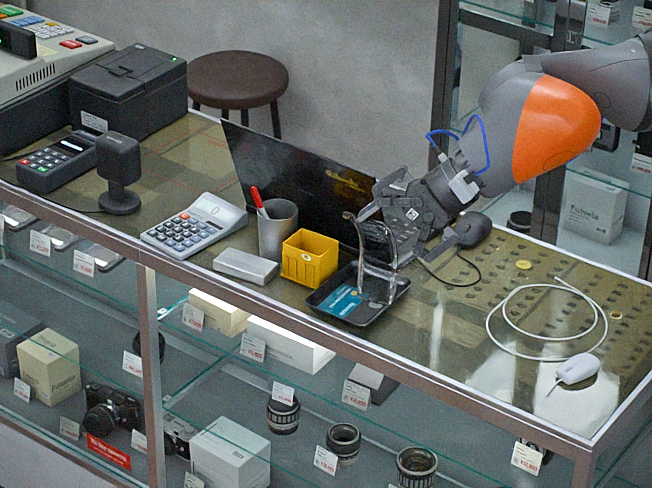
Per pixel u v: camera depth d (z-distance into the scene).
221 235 2.572
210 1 4.163
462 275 2.507
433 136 3.301
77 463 3.014
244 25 4.125
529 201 3.719
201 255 2.539
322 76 4.034
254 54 4.040
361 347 2.338
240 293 2.458
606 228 3.529
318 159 2.395
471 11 3.102
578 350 2.334
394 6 3.776
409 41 3.797
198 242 2.545
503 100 2.008
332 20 3.922
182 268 2.522
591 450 2.139
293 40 4.039
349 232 2.507
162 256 2.539
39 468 3.123
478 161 2.019
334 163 2.375
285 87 3.940
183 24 4.270
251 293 2.442
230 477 2.855
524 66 2.032
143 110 2.843
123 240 2.585
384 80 3.907
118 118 2.793
